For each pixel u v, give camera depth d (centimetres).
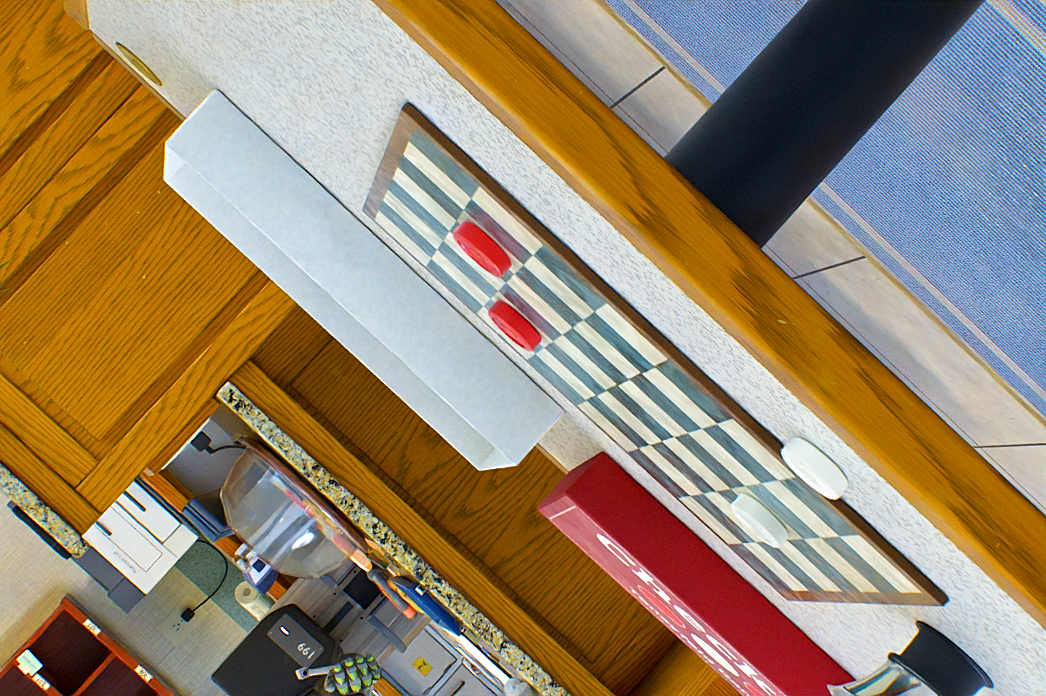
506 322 143.7
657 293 116.6
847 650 159.2
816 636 163.9
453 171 125.2
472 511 453.9
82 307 417.2
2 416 414.3
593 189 109.7
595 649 455.9
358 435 451.6
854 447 112.1
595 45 401.5
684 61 373.8
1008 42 280.5
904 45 149.7
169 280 419.4
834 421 110.9
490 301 148.1
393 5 109.1
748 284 110.1
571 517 173.2
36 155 416.9
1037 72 281.3
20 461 413.1
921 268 370.4
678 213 109.9
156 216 419.6
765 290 110.2
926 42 150.5
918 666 132.2
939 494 110.7
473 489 454.1
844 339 110.5
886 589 130.2
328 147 150.1
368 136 137.8
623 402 142.7
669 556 165.9
